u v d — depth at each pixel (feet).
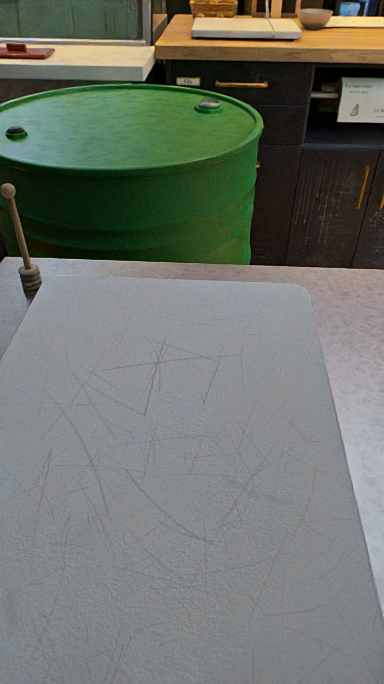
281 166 5.697
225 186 2.907
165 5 10.936
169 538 0.874
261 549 0.860
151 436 1.052
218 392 1.156
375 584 0.816
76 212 2.706
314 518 0.907
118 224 2.739
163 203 2.718
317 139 5.701
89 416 1.095
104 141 2.950
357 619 0.772
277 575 0.825
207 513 0.913
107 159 2.712
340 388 1.252
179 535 0.879
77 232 2.788
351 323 1.465
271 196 5.945
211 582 0.815
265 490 0.952
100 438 1.047
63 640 0.746
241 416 1.099
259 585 0.812
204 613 0.777
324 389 1.167
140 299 1.451
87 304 1.429
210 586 0.810
